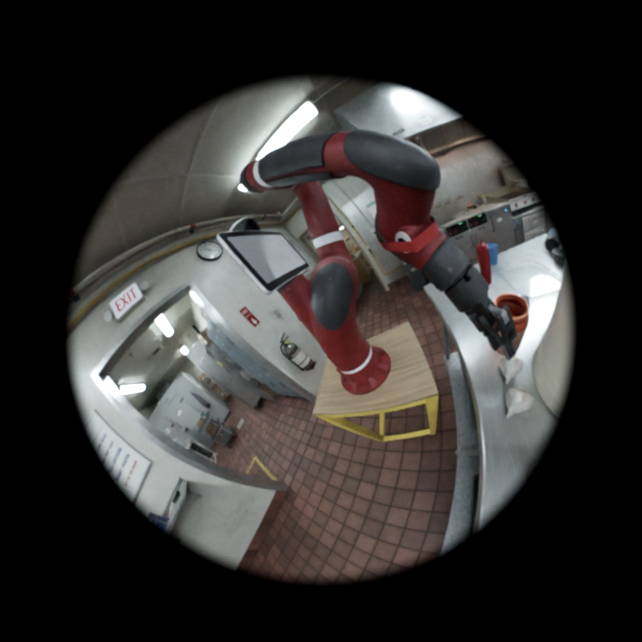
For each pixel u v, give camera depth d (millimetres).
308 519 401
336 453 954
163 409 1736
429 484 300
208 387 4341
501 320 66
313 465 945
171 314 1490
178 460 308
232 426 2673
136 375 904
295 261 333
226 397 5113
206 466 453
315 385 1654
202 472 390
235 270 1279
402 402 279
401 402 281
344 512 398
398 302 2118
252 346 1222
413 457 543
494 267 237
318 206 294
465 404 428
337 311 263
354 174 84
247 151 384
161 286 604
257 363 1340
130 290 322
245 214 1335
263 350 1300
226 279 1172
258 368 1561
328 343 314
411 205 86
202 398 2917
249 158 478
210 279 1027
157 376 1862
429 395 238
